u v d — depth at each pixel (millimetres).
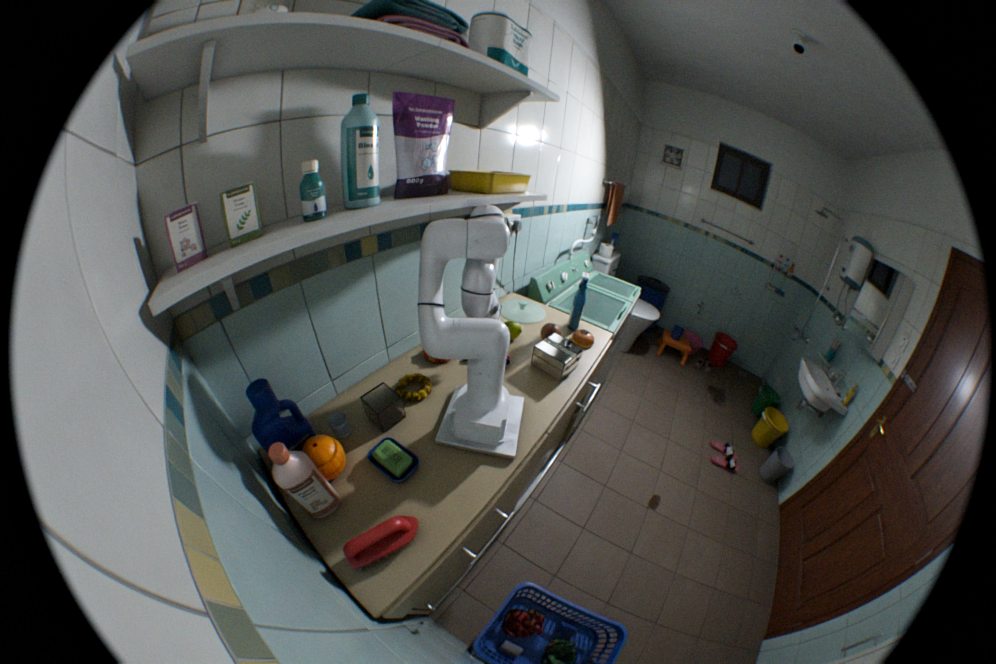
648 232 2616
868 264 705
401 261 736
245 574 127
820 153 953
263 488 388
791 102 718
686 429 1796
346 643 172
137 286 139
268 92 236
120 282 94
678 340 2436
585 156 1362
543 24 581
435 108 472
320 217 376
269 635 85
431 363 874
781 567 778
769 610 610
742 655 457
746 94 1053
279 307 488
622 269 3006
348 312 659
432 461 604
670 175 2162
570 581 1008
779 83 620
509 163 899
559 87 874
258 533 223
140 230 149
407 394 732
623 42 1063
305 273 512
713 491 1362
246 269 389
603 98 1212
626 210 2642
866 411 630
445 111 491
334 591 303
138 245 144
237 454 355
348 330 681
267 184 348
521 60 488
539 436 690
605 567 1057
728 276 2264
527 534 1205
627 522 1253
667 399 2050
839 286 1135
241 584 109
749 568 885
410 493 533
